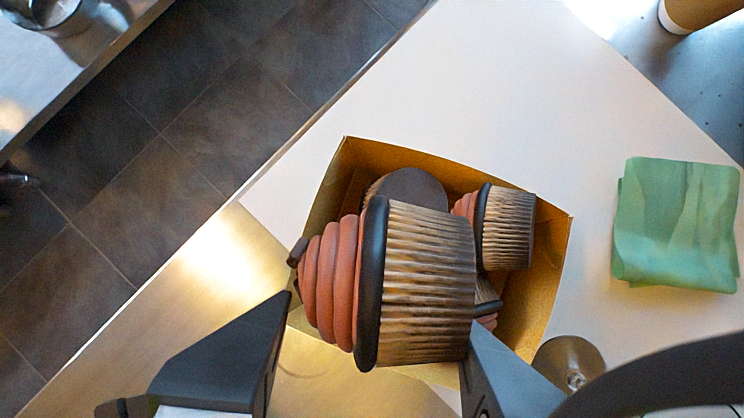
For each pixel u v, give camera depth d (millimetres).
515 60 376
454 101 372
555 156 370
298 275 151
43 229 1139
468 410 136
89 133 1164
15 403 1100
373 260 128
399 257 133
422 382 354
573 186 368
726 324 362
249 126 1178
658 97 377
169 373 106
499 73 375
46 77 972
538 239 332
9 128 960
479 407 129
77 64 977
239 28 1201
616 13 386
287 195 361
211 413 102
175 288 355
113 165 1159
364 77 371
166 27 1195
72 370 347
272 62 1195
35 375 1107
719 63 385
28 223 1140
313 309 143
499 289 359
